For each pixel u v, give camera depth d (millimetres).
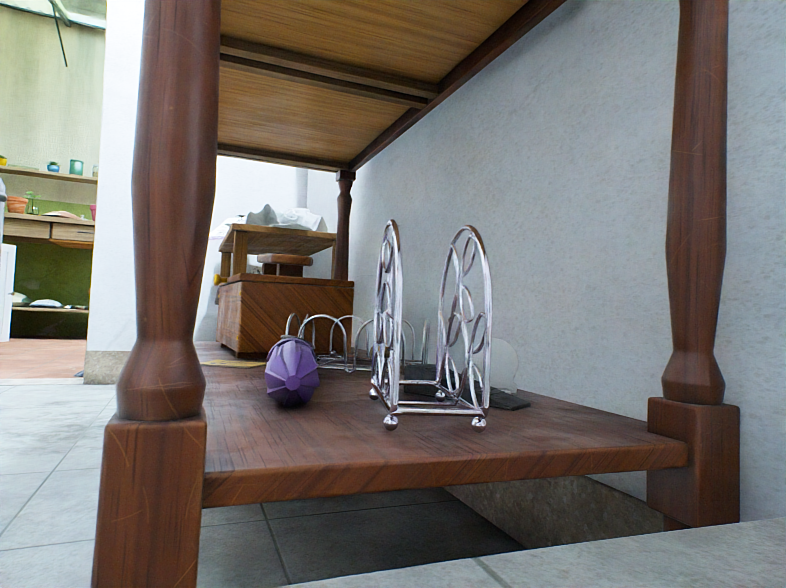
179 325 258
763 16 425
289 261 886
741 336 424
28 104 4127
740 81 438
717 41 395
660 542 241
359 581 192
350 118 1019
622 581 203
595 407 565
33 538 626
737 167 435
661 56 513
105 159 1817
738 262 429
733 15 448
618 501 518
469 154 856
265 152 1246
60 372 2054
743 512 416
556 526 599
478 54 742
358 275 1381
